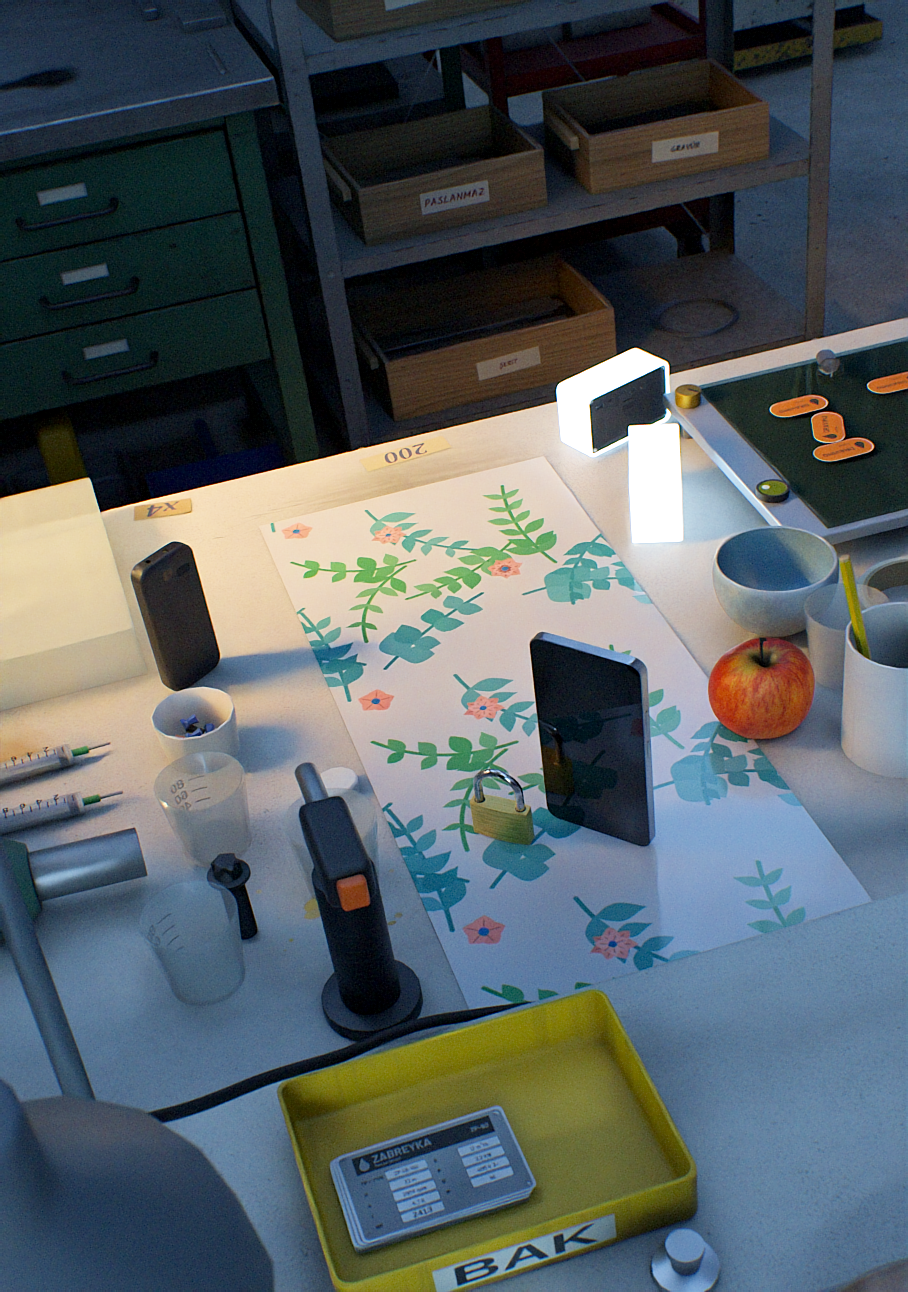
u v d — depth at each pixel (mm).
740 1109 893
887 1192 845
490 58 3005
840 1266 817
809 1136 876
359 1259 844
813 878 1079
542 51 3198
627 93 2905
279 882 1130
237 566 1430
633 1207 820
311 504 1494
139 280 2398
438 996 1038
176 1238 497
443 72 2975
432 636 1321
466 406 2915
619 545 1394
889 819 1115
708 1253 821
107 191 2307
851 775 1152
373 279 3184
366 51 2460
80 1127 519
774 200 3708
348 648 1321
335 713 1263
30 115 2224
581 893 1090
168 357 2483
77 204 2306
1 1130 456
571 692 1058
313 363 3097
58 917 1127
